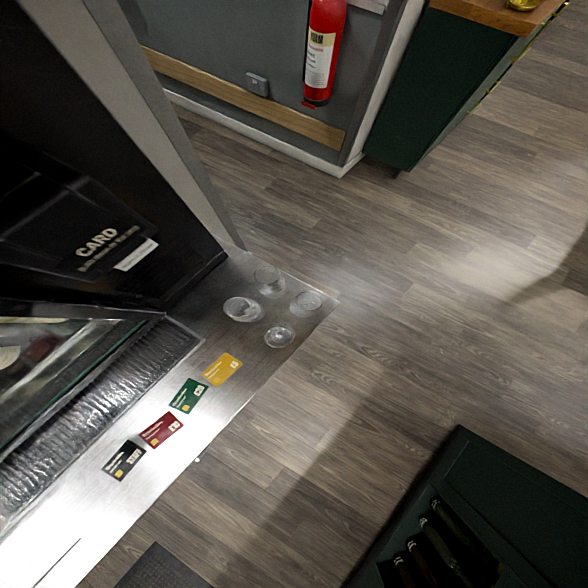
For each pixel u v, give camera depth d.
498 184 1.667
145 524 1.141
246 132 1.749
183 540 1.124
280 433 1.246
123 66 0.368
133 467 0.427
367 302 1.437
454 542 1.027
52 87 0.140
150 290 0.383
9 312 0.198
